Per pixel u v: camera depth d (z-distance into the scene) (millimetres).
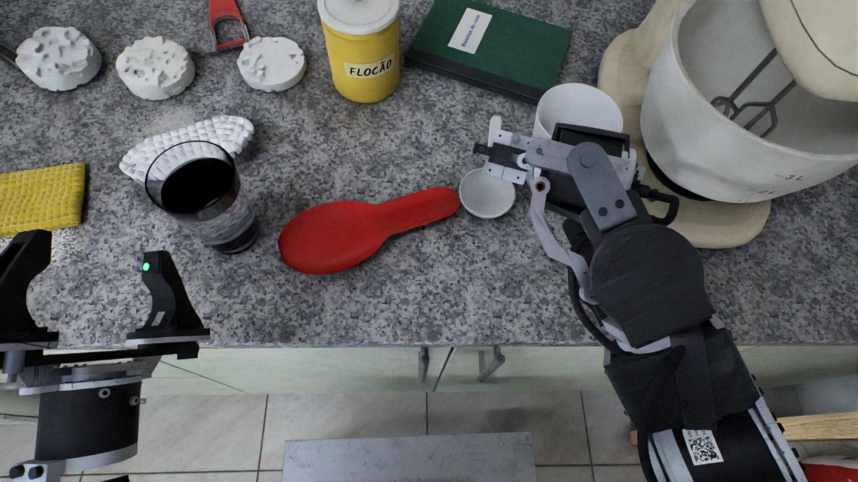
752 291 532
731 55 530
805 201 586
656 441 313
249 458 1227
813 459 771
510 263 535
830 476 731
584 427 1294
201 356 717
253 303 502
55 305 493
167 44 615
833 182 600
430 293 515
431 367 843
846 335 515
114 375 316
